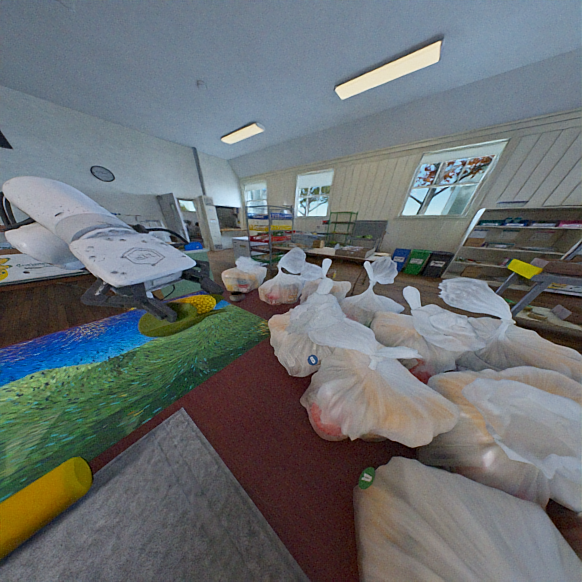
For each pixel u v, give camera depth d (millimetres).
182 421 335
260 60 2022
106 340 557
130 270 193
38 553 200
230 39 1797
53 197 202
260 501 243
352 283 2954
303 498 246
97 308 1939
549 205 2568
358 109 2841
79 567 192
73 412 348
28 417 338
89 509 231
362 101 2655
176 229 4528
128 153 3700
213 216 5419
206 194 5099
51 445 297
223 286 1047
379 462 285
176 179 4523
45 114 2833
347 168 3889
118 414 346
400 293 2565
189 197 4901
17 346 523
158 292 1906
